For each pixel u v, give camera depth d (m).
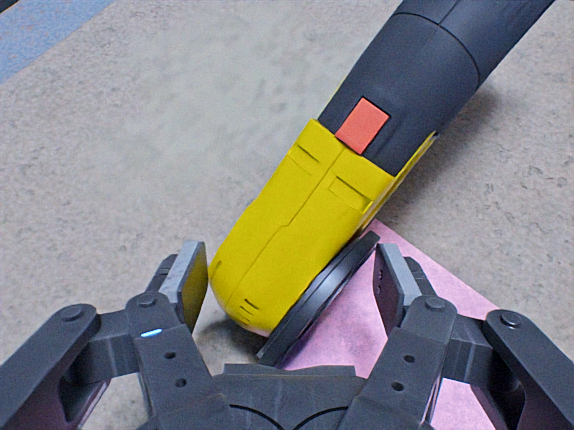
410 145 0.136
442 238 0.238
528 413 0.095
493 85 0.277
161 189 0.245
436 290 0.224
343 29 0.291
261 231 0.150
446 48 0.126
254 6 0.297
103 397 0.204
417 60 0.127
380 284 0.150
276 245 0.148
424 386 0.084
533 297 0.227
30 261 0.228
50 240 0.232
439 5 0.127
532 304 0.225
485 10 0.125
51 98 0.265
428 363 0.090
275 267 0.149
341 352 0.211
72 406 0.110
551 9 0.302
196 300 0.146
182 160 0.252
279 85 0.273
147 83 0.271
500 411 0.108
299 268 0.147
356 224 0.143
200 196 0.244
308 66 0.279
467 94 0.136
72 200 0.241
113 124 0.260
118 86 0.270
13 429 0.084
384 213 0.242
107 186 0.245
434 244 0.236
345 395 0.089
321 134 0.138
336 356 0.210
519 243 0.238
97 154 0.251
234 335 0.216
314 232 0.143
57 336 0.105
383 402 0.080
